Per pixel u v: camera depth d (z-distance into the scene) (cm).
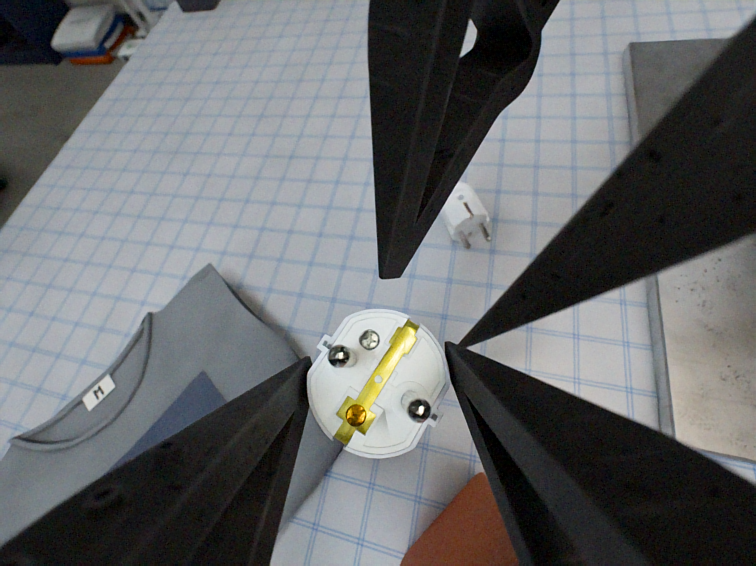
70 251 38.4
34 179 193.7
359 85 41.7
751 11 35.5
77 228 39.8
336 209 34.2
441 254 30.0
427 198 9.0
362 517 22.7
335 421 9.1
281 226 34.5
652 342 23.9
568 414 5.5
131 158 43.6
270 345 26.0
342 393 9.3
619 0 39.9
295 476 21.5
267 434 7.2
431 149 7.7
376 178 8.2
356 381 9.4
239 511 7.0
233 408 7.2
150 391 27.3
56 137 208.0
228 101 45.1
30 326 34.8
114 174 42.9
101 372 31.0
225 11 55.8
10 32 243.2
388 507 22.7
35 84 241.8
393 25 6.4
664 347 22.6
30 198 43.9
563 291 5.8
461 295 28.0
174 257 35.3
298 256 32.6
